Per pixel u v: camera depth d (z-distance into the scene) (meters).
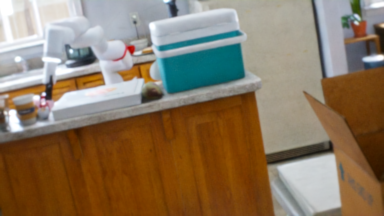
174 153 2.412
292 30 3.827
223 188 2.468
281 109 3.926
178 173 2.431
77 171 2.380
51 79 2.396
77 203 2.407
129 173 2.408
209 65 2.357
